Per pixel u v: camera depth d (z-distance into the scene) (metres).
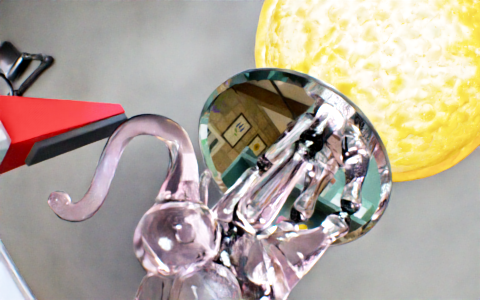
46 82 0.226
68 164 0.228
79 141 0.119
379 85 0.153
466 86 0.154
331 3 0.157
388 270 0.202
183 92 0.213
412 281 0.201
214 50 0.208
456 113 0.159
